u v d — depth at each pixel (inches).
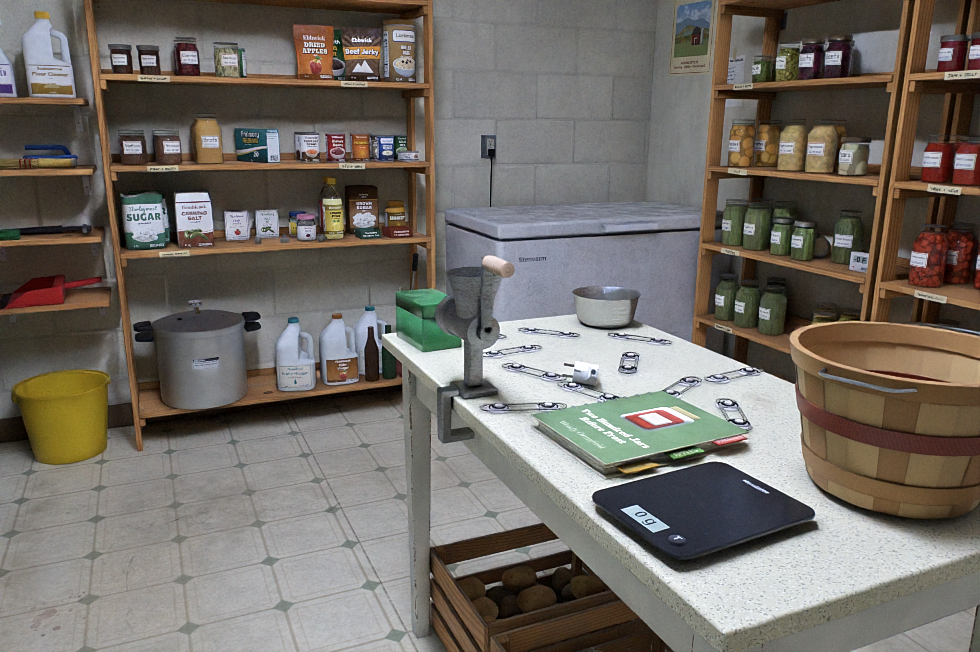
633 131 148.78
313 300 131.19
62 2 106.74
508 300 113.79
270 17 117.88
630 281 121.90
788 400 52.37
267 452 114.41
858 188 107.88
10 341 114.10
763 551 33.82
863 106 105.83
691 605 30.14
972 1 88.37
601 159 147.39
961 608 38.01
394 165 119.46
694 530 34.11
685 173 141.77
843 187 110.17
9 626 74.76
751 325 116.87
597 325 69.74
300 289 129.83
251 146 115.95
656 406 48.46
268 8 117.60
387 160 121.07
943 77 82.72
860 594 31.11
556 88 140.05
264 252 125.97
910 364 42.58
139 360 122.10
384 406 133.29
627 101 146.66
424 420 67.84
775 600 30.34
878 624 35.48
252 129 115.01
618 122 146.98
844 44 96.89
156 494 101.30
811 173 102.39
